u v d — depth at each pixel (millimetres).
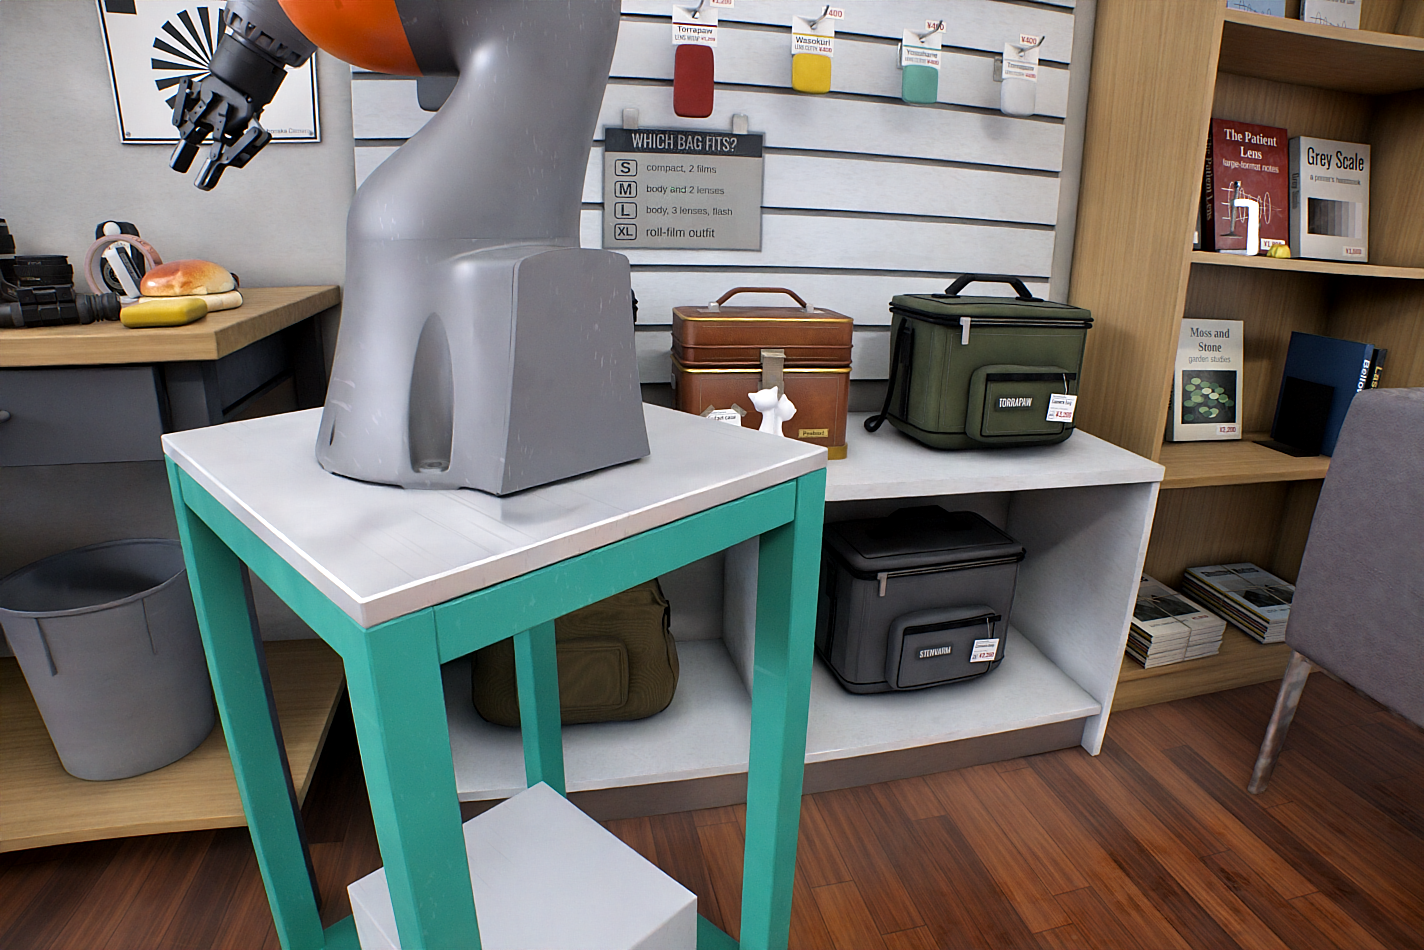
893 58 1291
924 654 1319
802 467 606
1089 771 1343
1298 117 1521
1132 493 1271
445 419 521
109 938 939
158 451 750
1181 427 1594
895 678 1330
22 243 1091
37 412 711
